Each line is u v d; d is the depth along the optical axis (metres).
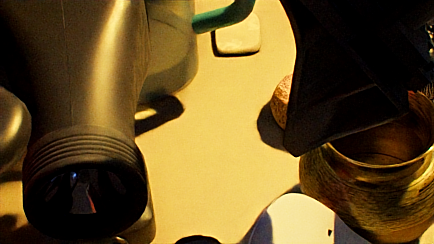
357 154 0.689
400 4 0.417
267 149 0.720
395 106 0.439
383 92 0.435
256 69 0.790
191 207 0.683
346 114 0.468
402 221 0.590
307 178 0.616
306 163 0.621
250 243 0.506
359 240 0.594
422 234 0.649
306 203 0.565
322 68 0.453
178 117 0.754
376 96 0.457
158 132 0.744
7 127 0.222
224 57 0.805
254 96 0.766
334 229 0.581
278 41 0.815
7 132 0.221
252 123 0.743
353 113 0.467
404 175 0.587
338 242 0.585
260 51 0.807
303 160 0.627
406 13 0.420
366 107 0.463
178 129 0.744
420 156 0.570
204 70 0.794
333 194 0.597
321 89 0.461
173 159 0.720
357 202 0.589
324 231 0.575
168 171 0.712
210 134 0.737
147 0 0.874
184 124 0.748
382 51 0.441
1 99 0.228
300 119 0.476
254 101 0.761
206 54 0.810
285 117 0.716
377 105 0.460
